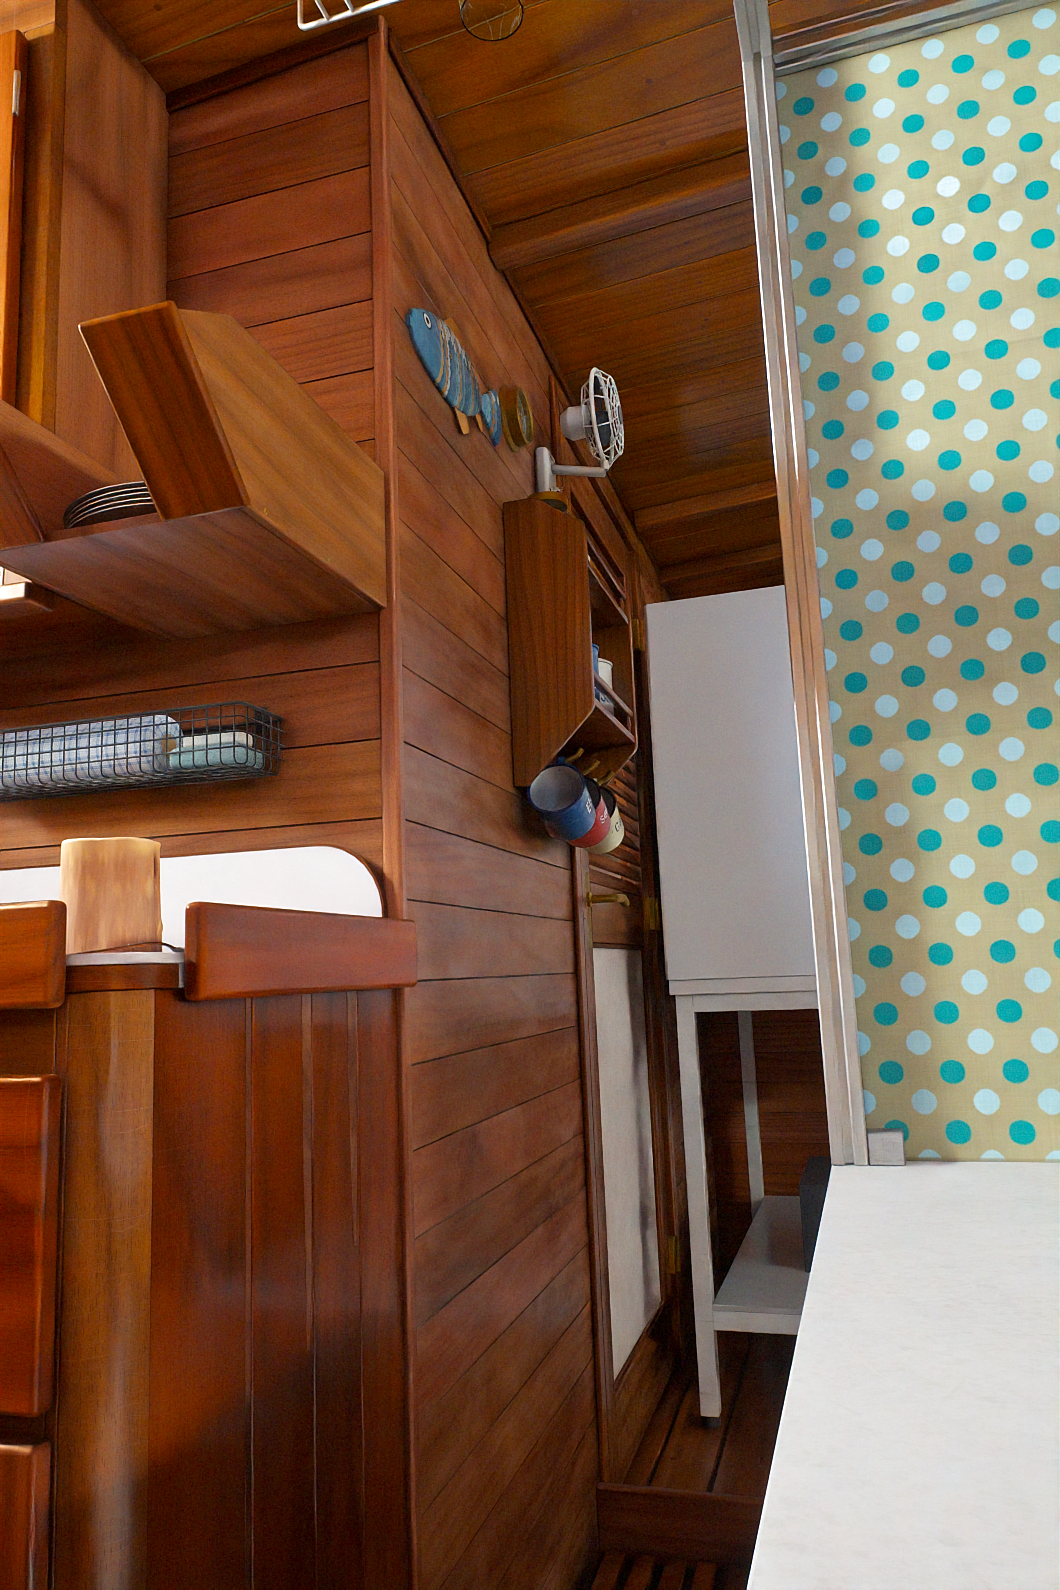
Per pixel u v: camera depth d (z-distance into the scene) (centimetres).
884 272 103.4
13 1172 69.0
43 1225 68.3
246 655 125.8
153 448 90.9
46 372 113.8
